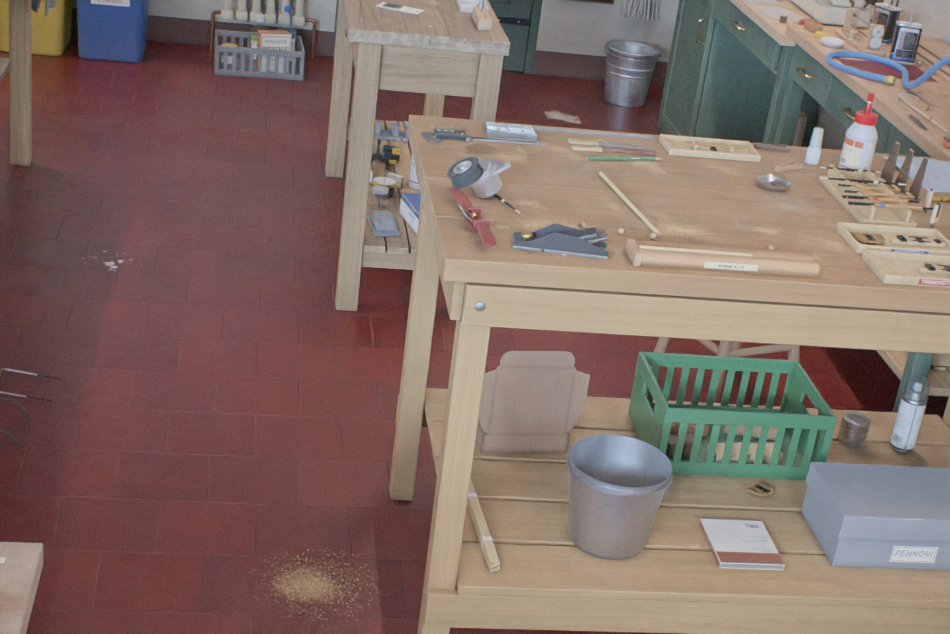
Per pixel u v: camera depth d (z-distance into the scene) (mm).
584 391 3042
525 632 2933
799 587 2743
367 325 4122
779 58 4699
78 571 2933
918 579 2818
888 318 2490
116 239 4449
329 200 4967
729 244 2560
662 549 2818
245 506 3218
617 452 2837
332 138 5115
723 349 3789
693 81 5547
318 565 3052
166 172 5017
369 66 3902
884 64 4207
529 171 2782
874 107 3872
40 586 2874
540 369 2996
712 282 2419
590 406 3298
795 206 2788
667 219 2636
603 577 2694
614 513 2688
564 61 6738
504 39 3928
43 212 4568
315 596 2955
